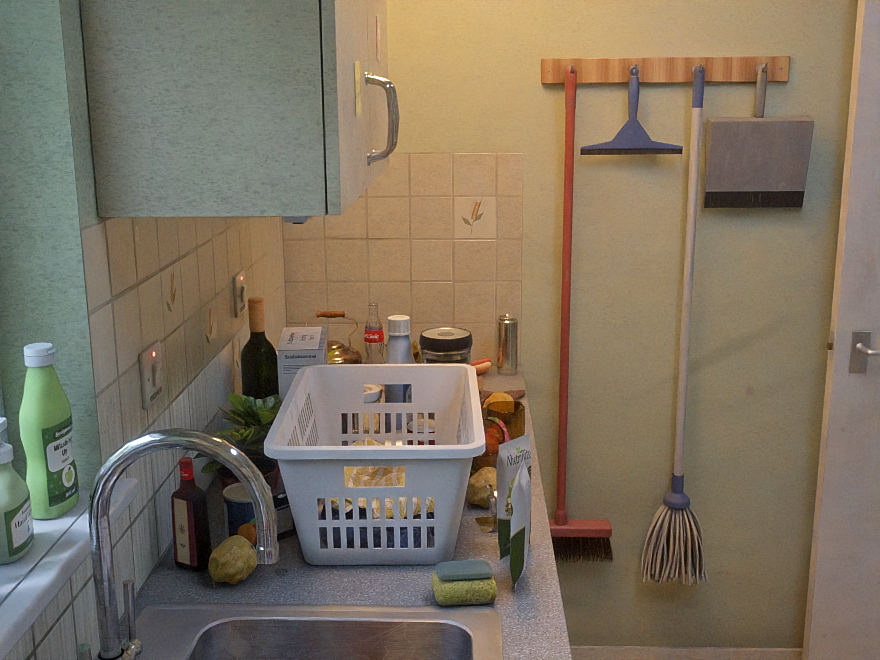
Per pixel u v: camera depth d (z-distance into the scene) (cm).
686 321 259.7
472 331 268.3
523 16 249.2
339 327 269.4
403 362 209.0
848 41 247.6
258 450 167.5
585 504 278.6
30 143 126.0
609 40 249.7
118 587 142.0
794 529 278.0
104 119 130.9
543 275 264.1
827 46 248.1
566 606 286.0
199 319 184.1
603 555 281.9
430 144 257.3
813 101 251.3
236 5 127.0
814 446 272.2
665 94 252.2
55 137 125.7
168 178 132.4
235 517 157.3
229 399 191.7
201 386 185.4
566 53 250.9
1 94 124.7
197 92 129.7
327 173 131.6
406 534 161.3
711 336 266.2
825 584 259.4
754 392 269.3
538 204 259.8
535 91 253.3
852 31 247.1
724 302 264.0
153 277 157.5
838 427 249.5
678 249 261.2
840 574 258.8
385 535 156.1
